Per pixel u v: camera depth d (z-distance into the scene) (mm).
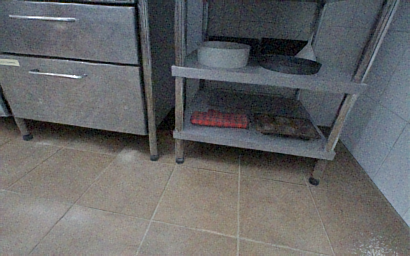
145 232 663
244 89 1370
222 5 1162
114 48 730
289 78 695
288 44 1058
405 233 705
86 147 1046
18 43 789
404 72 832
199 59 809
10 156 954
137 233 656
